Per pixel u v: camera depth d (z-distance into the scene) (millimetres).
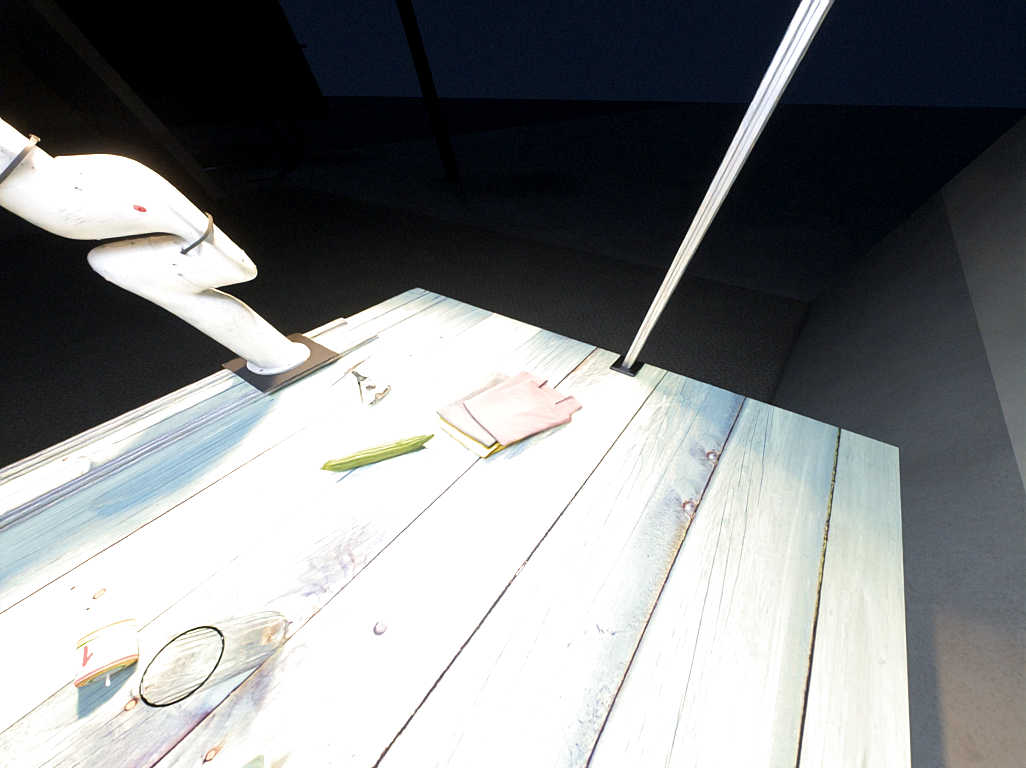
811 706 308
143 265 409
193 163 4143
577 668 329
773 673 325
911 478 612
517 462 507
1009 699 332
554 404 576
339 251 3109
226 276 462
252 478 490
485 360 692
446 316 822
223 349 1980
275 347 602
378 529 433
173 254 418
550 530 430
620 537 423
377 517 445
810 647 340
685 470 494
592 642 344
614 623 356
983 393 605
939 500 537
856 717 302
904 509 580
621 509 450
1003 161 1219
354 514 448
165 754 289
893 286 1297
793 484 475
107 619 362
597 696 314
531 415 542
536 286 2549
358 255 3033
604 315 2229
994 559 421
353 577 391
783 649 339
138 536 429
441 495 467
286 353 627
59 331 2140
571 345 728
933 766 345
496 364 682
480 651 339
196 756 288
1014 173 1083
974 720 342
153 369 1847
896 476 484
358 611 366
